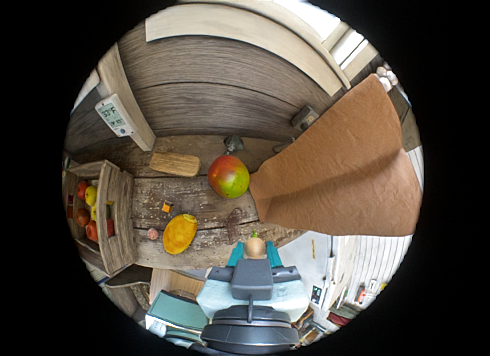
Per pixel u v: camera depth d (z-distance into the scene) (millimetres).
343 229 71
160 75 110
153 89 133
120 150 195
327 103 235
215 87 195
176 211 228
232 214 277
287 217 179
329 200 96
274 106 279
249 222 287
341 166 79
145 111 179
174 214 223
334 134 71
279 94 232
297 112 303
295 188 163
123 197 143
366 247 310
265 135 443
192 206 248
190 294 217
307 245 550
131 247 116
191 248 205
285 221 184
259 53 115
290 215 171
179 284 234
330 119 67
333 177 95
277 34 61
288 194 184
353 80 101
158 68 91
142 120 168
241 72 163
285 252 774
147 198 205
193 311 120
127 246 104
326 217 97
